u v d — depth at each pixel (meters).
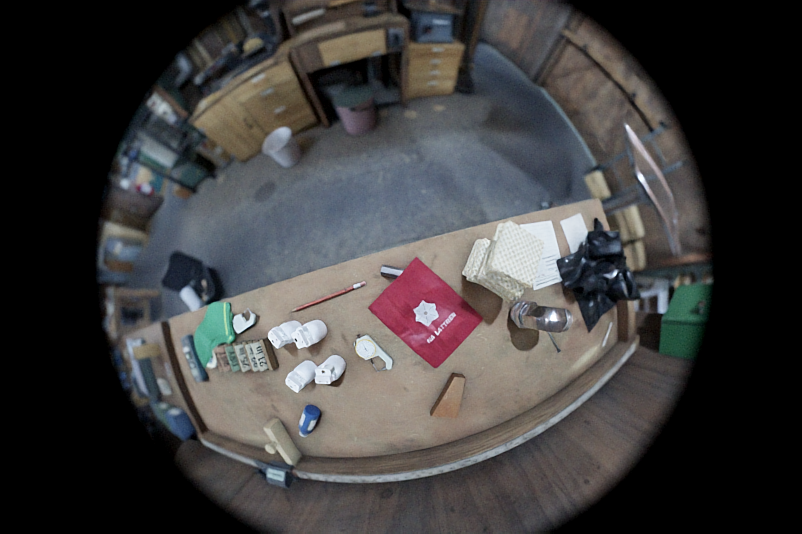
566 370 0.322
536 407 0.304
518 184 1.314
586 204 0.373
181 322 0.328
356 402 0.319
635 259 1.002
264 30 0.449
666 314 0.182
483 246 0.303
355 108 1.049
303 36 0.523
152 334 0.294
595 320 0.328
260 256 1.242
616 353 0.286
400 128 1.370
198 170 1.116
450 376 0.325
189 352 0.289
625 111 0.623
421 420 0.314
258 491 0.145
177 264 0.863
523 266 0.223
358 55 0.764
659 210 0.326
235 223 1.277
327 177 1.314
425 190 1.298
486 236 0.359
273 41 0.547
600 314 0.332
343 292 0.340
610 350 0.315
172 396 0.262
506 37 1.284
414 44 0.830
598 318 0.331
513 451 0.252
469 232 0.360
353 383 0.325
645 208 0.850
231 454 0.217
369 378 0.326
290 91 0.887
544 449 0.212
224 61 0.411
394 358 0.332
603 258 0.327
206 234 1.269
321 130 1.377
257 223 1.274
